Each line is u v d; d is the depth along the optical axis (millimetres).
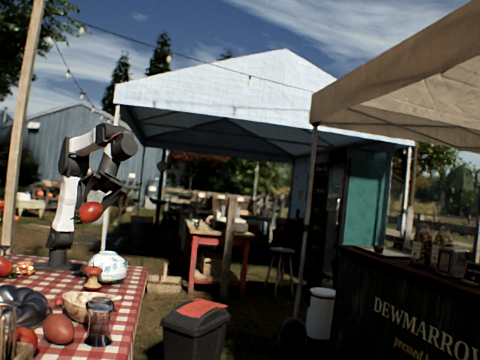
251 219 8265
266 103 4139
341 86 2438
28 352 502
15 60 10080
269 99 4146
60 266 1246
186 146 8563
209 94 4015
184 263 5571
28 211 10447
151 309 3523
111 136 1065
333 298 3158
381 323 2123
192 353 2039
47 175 17640
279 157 8993
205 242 4269
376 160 4958
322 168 6361
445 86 2814
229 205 4117
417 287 1850
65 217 1226
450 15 1408
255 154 8878
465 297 1458
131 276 1302
